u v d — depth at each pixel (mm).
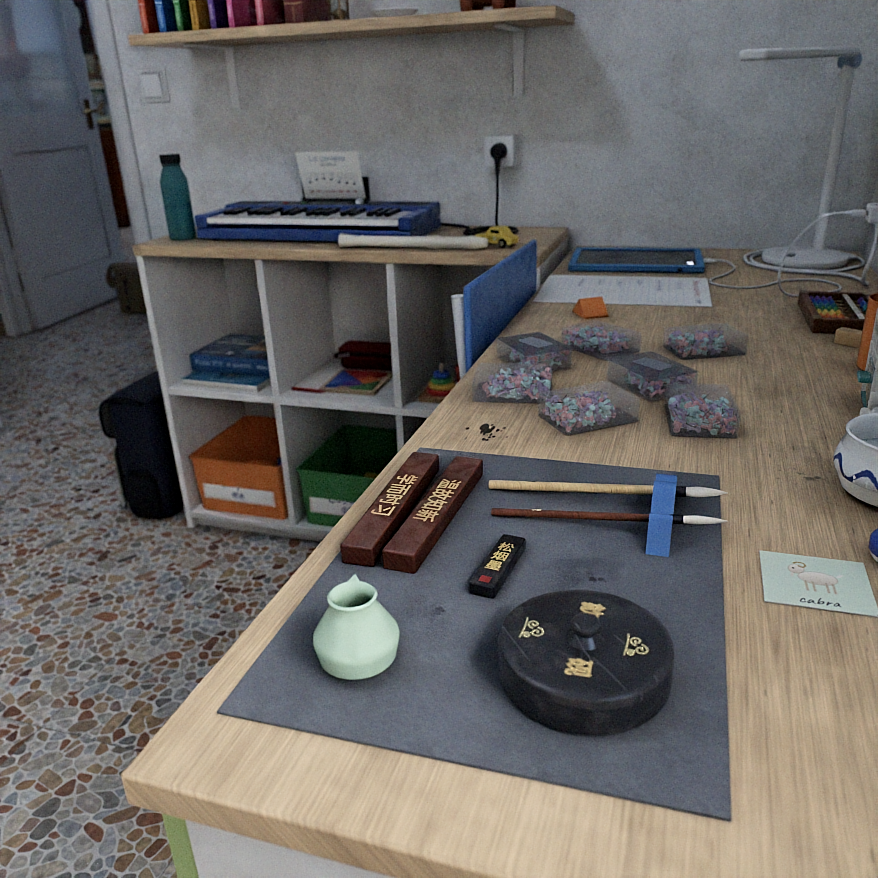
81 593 1879
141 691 1560
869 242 1638
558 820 407
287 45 1886
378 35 1755
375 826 408
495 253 1580
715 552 628
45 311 4092
